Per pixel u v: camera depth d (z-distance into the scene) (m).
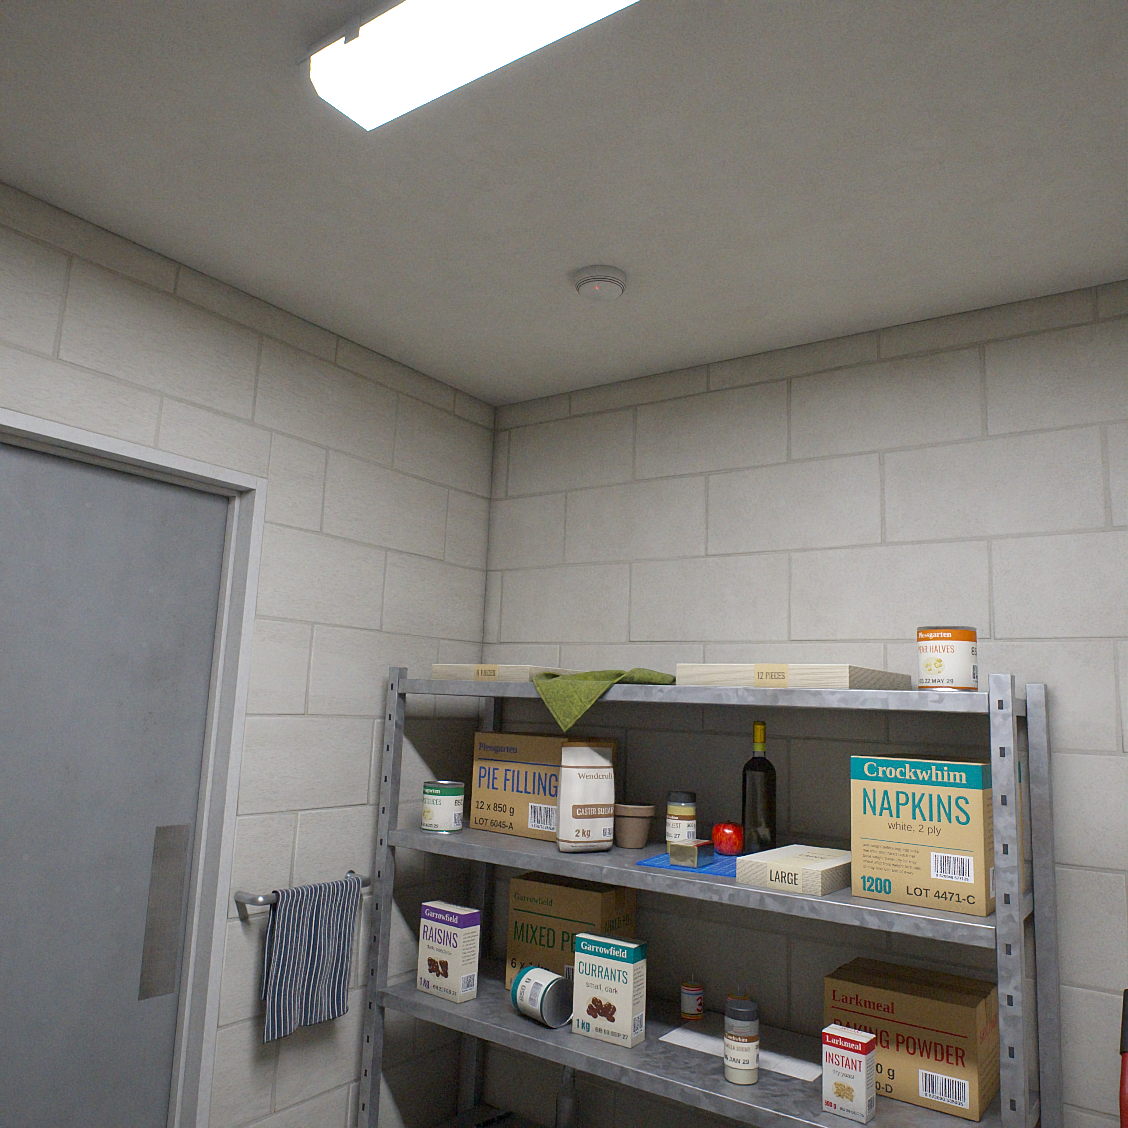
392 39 1.148
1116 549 1.767
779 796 2.082
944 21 1.174
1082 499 1.816
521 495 2.681
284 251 1.867
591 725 2.412
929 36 1.201
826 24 1.189
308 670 2.149
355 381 2.326
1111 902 1.680
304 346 2.196
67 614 1.776
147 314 1.864
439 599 2.532
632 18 1.194
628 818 2.064
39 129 1.482
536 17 1.086
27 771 1.696
